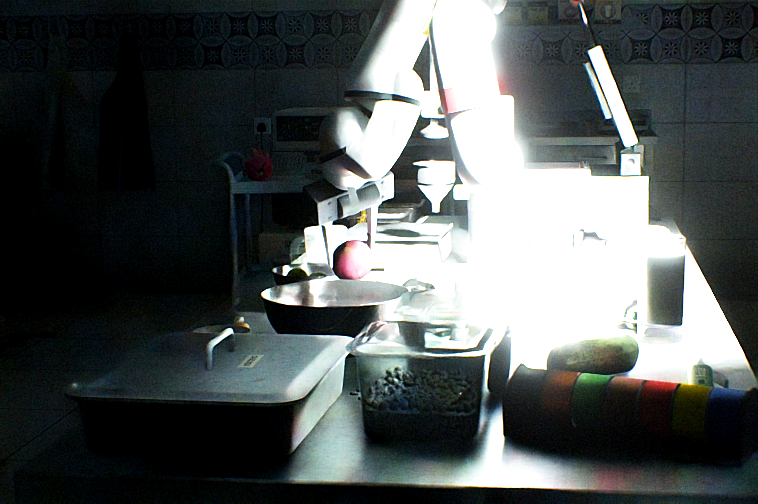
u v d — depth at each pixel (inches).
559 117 270.84
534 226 115.21
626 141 115.38
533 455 54.92
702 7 264.94
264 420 54.38
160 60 282.11
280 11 276.90
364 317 70.32
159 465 54.33
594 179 115.13
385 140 75.84
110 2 281.67
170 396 54.86
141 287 290.59
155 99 283.58
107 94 280.41
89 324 254.42
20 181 290.70
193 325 252.07
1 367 220.67
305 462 54.44
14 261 293.79
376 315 70.67
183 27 280.31
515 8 261.26
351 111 77.75
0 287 257.16
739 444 52.77
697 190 270.63
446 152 276.62
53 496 53.72
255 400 54.05
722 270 272.43
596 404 55.77
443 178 92.69
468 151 71.94
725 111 267.44
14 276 294.34
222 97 281.47
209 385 56.05
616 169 121.00
